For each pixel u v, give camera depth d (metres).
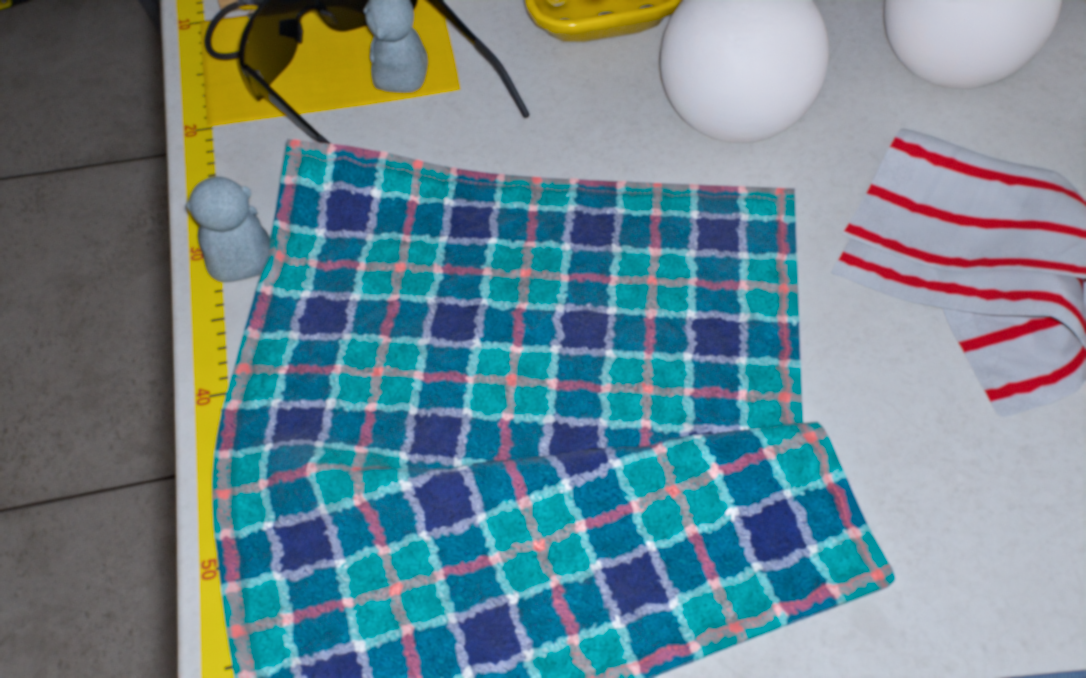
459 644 0.549
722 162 0.723
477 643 0.549
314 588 0.567
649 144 0.733
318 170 0.691
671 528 0.577
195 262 0.687
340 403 0.625
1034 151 0.721
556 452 0.605
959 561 0.572
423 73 0.759
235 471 0.603
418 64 0.752
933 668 0.543
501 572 0.569
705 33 0.680
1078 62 0.762
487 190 0.708
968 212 0.685
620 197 0.703
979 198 0.686
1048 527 0.581
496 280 0.670
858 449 0.607
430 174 0.708
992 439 0.609
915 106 0.745
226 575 0.571
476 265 0.676
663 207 0.698
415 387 0.630
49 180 1.817
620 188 0.707
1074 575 0.567
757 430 0.592
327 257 0.682
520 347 0.643
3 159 1.843
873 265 0.673
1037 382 0.626
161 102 1.909
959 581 0.566
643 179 0.717
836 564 0.567
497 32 0.795
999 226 0.671
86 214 1.777
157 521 1.486
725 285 0.664
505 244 0.685
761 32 0.671
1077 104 0.741
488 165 0.726
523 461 0.584
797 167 0.719
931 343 0.643
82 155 1.845
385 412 0.622
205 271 0.683
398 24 0.723
